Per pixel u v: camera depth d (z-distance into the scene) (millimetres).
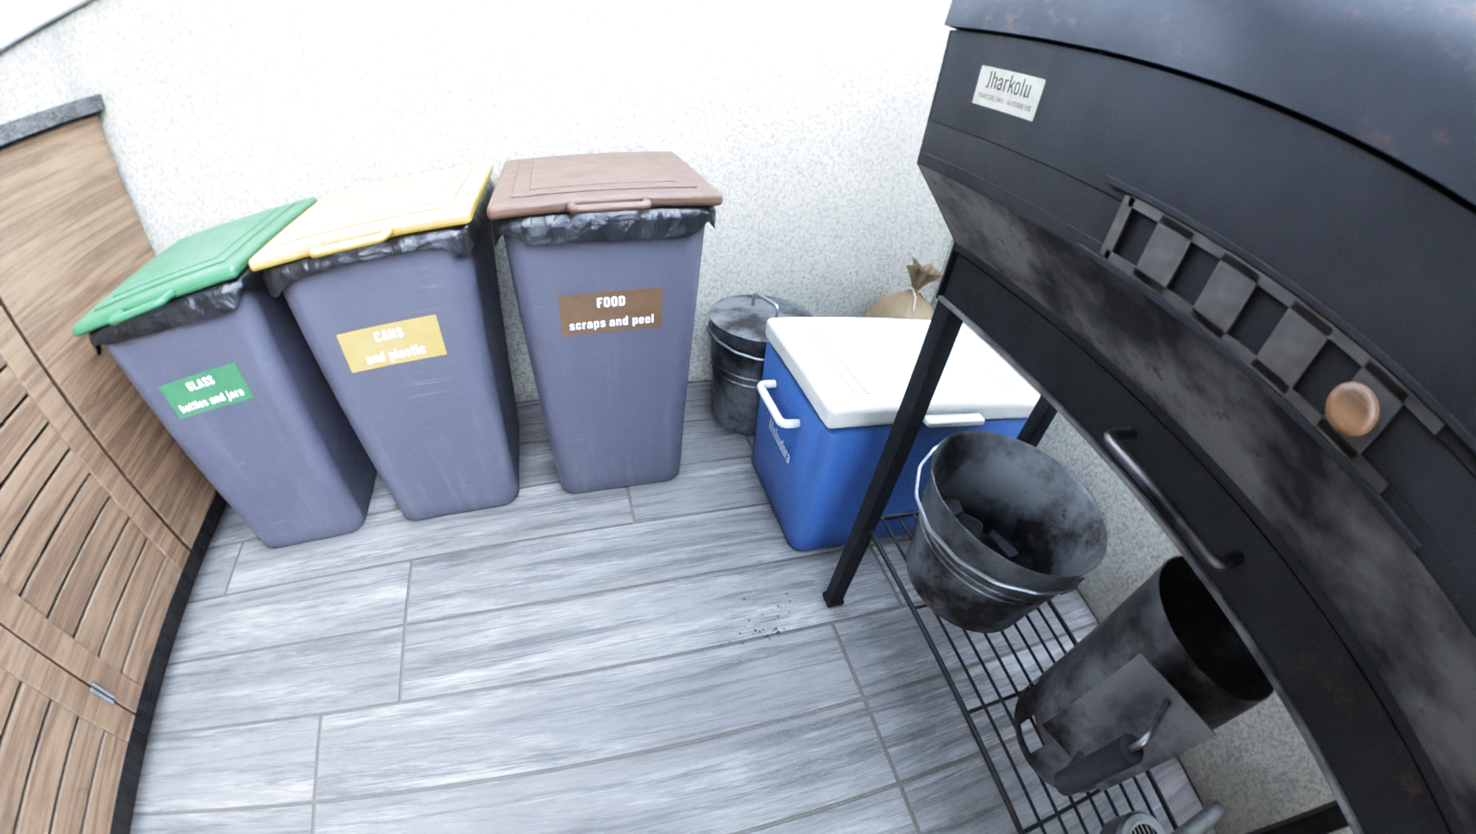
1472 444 82
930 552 635
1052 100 229
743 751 755
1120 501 860
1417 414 102
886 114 862
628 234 635
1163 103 166
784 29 696
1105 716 416
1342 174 102
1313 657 202
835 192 994
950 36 279
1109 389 327
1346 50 75
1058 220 262
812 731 782
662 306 757
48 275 377
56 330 413
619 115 774
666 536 997
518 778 697
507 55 632
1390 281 100
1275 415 172
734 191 951
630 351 809
